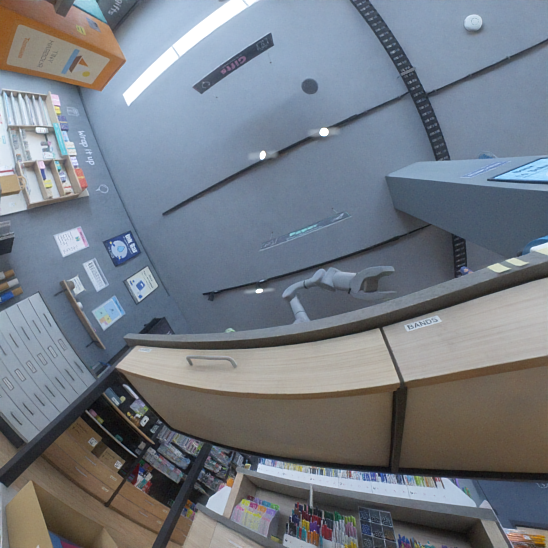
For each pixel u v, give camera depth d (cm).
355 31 124.3
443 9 73.2
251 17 166.8
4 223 130.5
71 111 298.9
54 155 238.1
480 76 77.2
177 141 267.0
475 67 77.1
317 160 194.3
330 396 23.1
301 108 184.3
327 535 48.4
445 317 19.4
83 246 253.9
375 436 21.0
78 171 259.1
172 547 93.0
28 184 206.5
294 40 158.3
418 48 99.6
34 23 36.7
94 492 98.5
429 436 15.6
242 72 198.8
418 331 21.4
